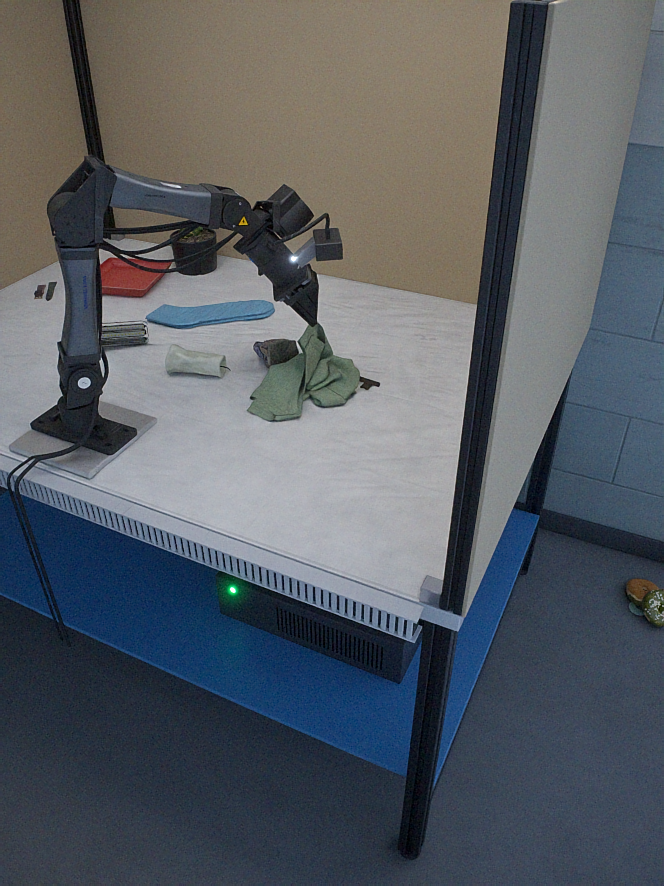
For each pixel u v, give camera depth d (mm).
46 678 1773
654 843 1439
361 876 1398
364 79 1559
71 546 1821
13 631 1891
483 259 684
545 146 645
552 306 958
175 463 1231
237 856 1429
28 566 1763
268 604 1542
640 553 2101
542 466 1840
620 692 1736
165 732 1656
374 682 1496
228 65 1677
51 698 1727
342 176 1704
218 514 1127
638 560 2098
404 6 1443
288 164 1749
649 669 1789
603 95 913
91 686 1756
